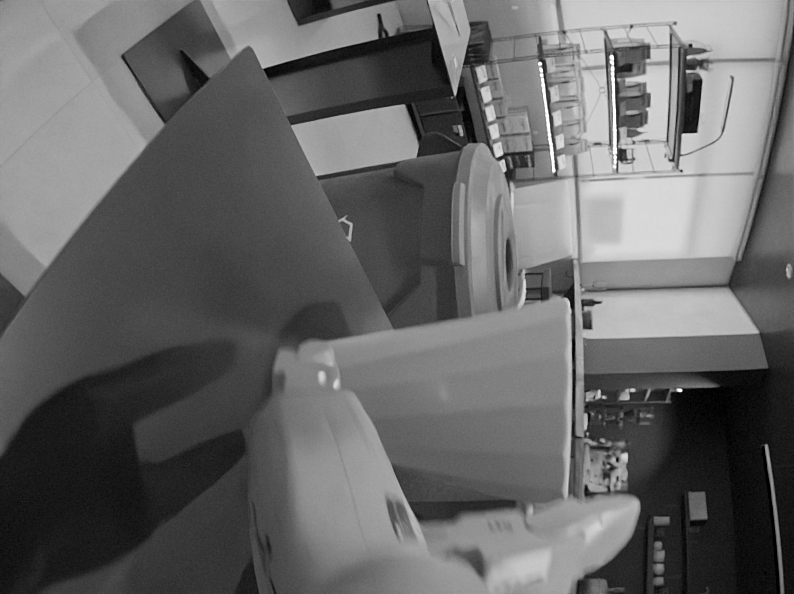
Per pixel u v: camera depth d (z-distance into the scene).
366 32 2.260
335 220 0.421
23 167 0.727
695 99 2.360
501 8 2.593
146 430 0.218
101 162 0.901
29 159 0.738
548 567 0.127
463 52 1.001
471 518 0.141
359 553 0.100
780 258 2.710
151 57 1.004
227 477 0.272
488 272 0.906
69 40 0.793
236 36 1.318
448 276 0.893
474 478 0.275
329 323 0.405
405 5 2.699
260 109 0.317
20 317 0.159
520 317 0.290
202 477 0.252
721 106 2.622
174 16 1.061
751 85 2.445
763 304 3.045
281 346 0.337
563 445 0.238
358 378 0.309
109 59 0.897
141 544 0.203
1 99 0.671
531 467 0.250
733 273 3.731
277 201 0.337
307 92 1.119
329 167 1.882
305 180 0.374
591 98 2.852
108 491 0.191
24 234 0.735
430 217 0.920
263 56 1.454
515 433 0.251
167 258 0.239
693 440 3.958
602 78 2.724
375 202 1.007
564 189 2.219
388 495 0.119
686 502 3.456
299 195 0.366
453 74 0.889
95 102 0.874
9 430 0.149
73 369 0.181
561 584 0.129
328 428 0.136
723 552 3.227
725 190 3.096
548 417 0.243
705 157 2.943
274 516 0.113
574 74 2.599
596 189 3.404
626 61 2.310
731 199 3.138
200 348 0.260
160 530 0.217
